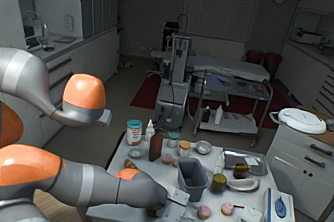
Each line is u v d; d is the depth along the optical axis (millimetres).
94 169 738
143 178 787
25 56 636
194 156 1498
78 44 2999
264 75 3696
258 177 1392
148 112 3563
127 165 1293
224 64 3837
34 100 646
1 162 573
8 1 1723
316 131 961
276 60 5278
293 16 5181
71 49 2837
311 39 4869
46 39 2610
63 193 660
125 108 3586
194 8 5257
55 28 2989
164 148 1534
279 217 1068
